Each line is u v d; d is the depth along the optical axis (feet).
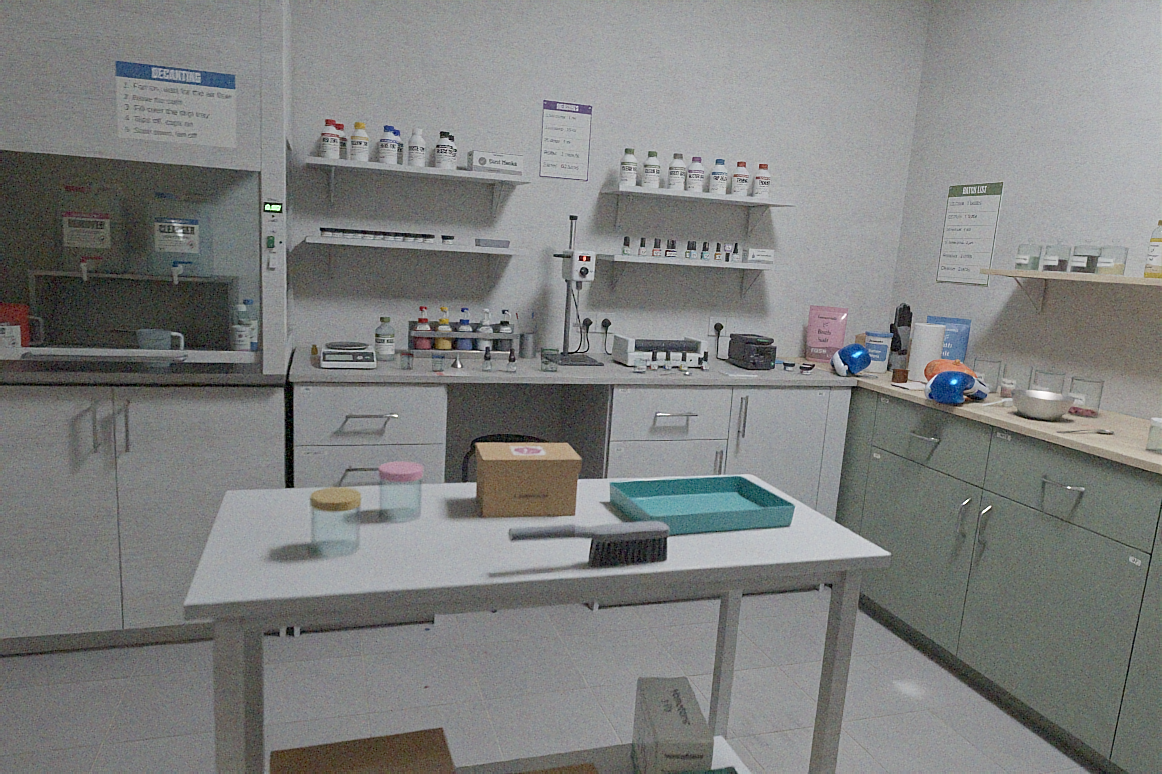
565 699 7.865
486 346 8.985
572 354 10.641
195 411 7.946
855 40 11.561
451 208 10.280
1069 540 7.374
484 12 9.948
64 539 7.806
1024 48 10.225
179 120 7.309
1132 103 8.855
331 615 3.695
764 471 10.089
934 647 9.262
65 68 6.972
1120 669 6.898
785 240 11.835
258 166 7.581
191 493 8.082
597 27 10.405
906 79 11.937
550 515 4.732
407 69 9.803
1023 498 7.860
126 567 8.028
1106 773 7.226
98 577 7.966
